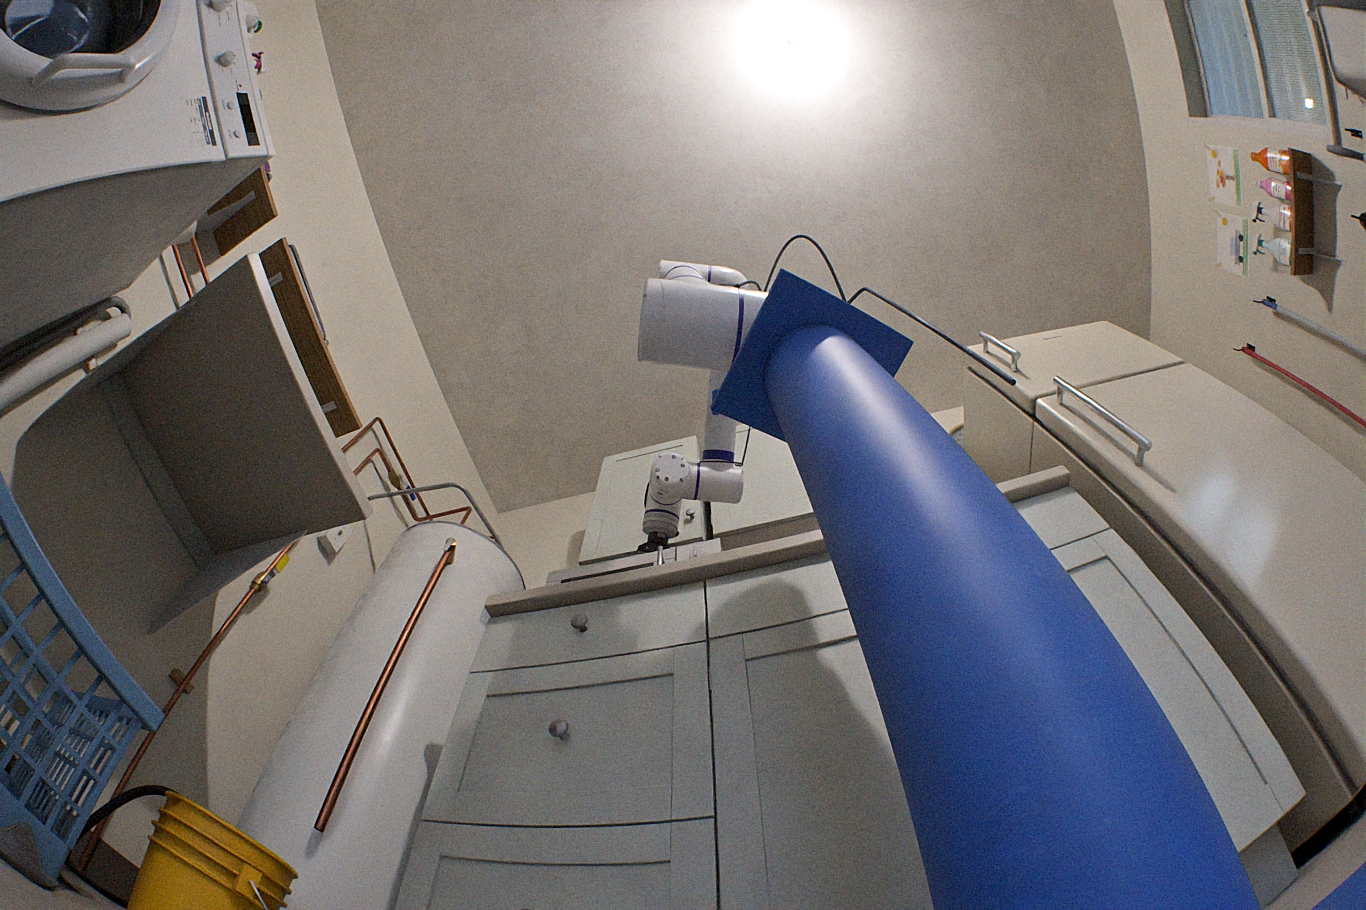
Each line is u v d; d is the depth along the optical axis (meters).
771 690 0.743
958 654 0.245
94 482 0.686
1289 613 0.370
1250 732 0.338
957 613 0.262
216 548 1.002
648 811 0.610
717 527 1.613
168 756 0.701
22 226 0.233
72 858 0.334
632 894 0.513
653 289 0.891
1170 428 0.801
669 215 2.042
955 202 1.938
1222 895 0.074
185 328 0.731
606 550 1.666
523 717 0.811
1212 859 0.090
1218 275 1.455
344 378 1.717
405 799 0.864
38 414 0.537
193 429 0.841
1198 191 1.382
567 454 2.595
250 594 1.074
